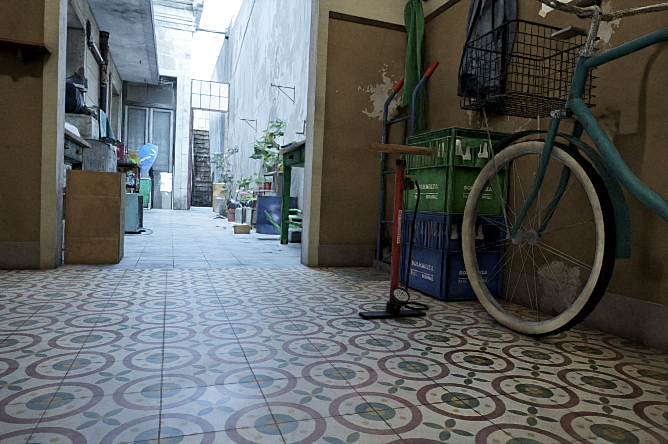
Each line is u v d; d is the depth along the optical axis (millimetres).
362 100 2837
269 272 2518
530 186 1917
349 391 984
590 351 1347
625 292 1506
